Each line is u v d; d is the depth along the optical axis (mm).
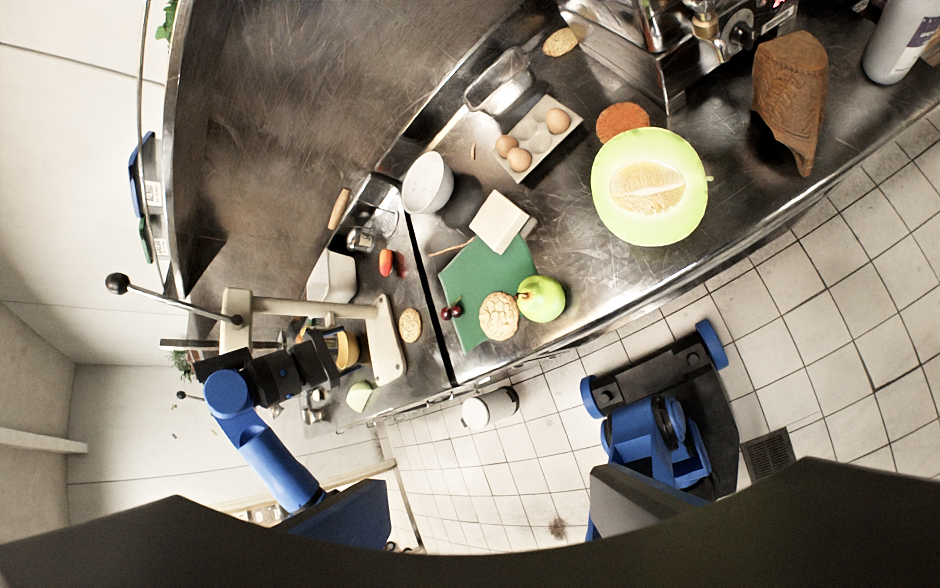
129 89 236
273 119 473
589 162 402
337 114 536
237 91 377
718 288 856
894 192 352
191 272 579
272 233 777
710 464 613
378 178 748
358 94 512
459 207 599
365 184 744
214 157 469
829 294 552
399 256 746
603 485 60
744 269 787
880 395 374
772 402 661
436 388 597
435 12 396
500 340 493
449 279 596
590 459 1127
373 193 786
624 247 360
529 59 418
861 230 461
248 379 328
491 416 1263
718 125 264
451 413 1767
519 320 471
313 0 298
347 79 469
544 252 449
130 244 501
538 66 480
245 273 878
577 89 418
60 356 592
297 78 419
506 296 481
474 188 573
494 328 481
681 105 294
